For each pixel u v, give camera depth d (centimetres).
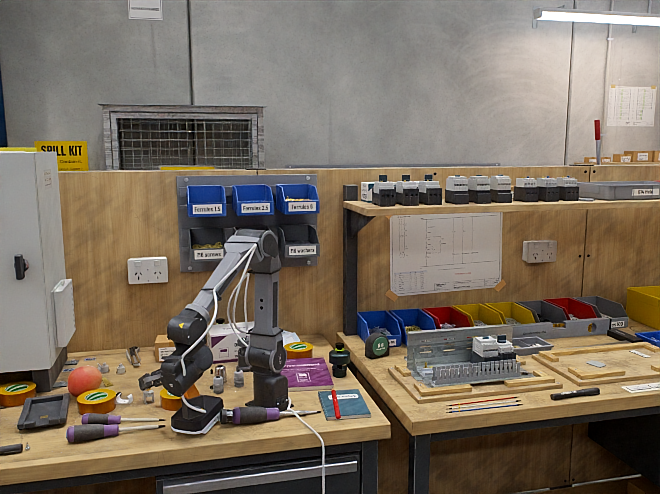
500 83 435.7
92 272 183.5
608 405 150.7
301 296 200.4
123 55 373.5
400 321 193.9
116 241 183.7
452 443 223.2
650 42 459.5
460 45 424.1
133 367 172.8
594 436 226.9
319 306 202.5
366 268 204.3
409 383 157.5
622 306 210.9
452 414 142.0
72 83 369.2
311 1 395.3
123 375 166.8
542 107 446.6
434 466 222.9
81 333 185.5
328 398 148.9
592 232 223.3
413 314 206.6
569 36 442.8
